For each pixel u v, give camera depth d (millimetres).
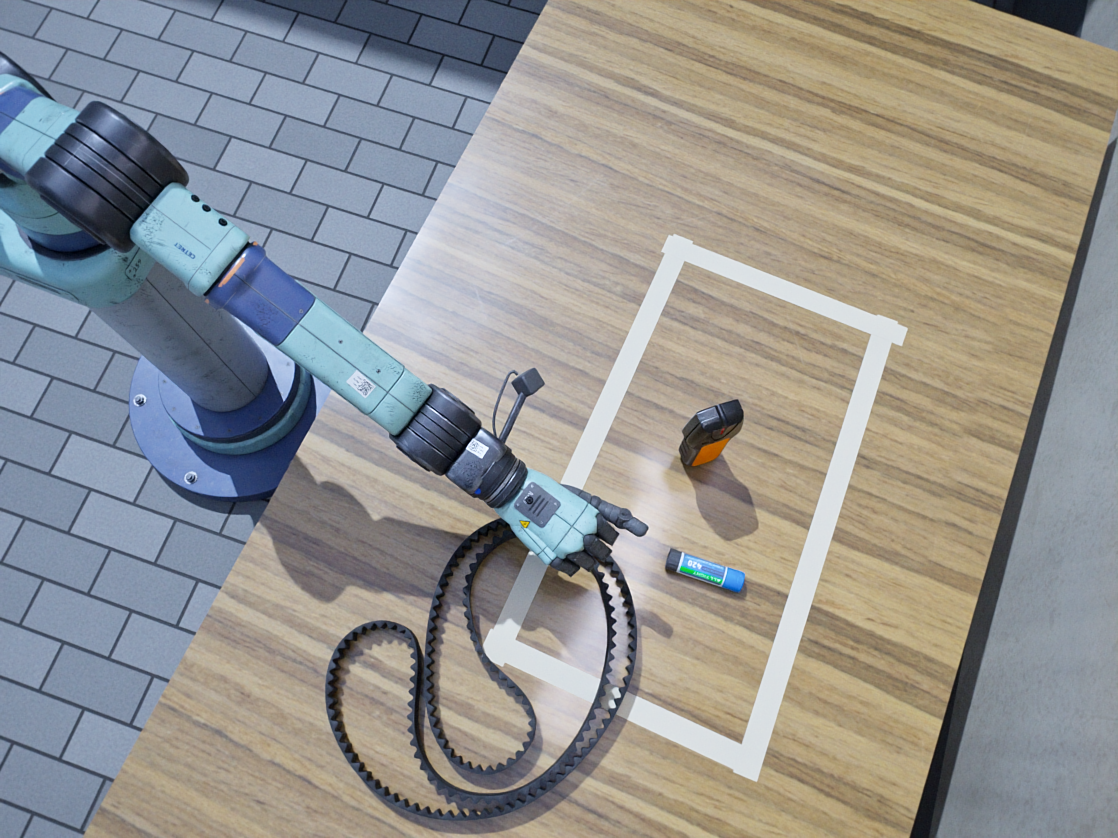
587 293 1220
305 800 1014
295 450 1890
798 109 1320
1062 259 1247
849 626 1084
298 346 848
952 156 1298
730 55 1349
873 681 1065
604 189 1272
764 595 1095
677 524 1121
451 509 1123
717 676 1064
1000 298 1227
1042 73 1347
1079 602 1107
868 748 1041
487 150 1290
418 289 1218
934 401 1178
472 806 1015
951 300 1225
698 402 1173
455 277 1225
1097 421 1208
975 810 1194
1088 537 1135
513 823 1010
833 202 1271
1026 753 1115
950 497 1137
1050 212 1271
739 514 1126
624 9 1373
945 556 1113
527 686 1057
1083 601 1099
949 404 1177
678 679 1062
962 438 1162
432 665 1063
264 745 1032
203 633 1071
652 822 1012
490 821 1010
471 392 1172
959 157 1298
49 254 1199
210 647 1066
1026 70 1348
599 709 1050
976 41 1364
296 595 1087
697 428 1006
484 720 1044
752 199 1270
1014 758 1139
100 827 1003
